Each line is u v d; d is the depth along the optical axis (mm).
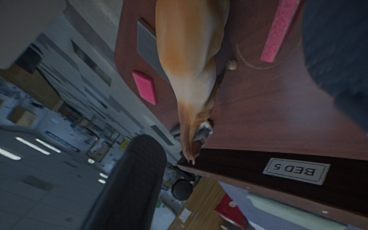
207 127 294
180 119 150
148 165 71
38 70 3163
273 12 96
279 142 227
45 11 775
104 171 8765
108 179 54
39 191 2475
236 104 213
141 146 70
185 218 2537
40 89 3674
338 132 147
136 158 64
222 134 313
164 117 410
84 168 6620
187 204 2703
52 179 3297
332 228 379
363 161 182
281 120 188
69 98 4555
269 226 1044
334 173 205
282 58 122
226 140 325
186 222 2467
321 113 143
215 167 428
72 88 3074
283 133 205
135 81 300
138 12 159
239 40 131
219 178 407
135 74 277
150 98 332
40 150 4779
